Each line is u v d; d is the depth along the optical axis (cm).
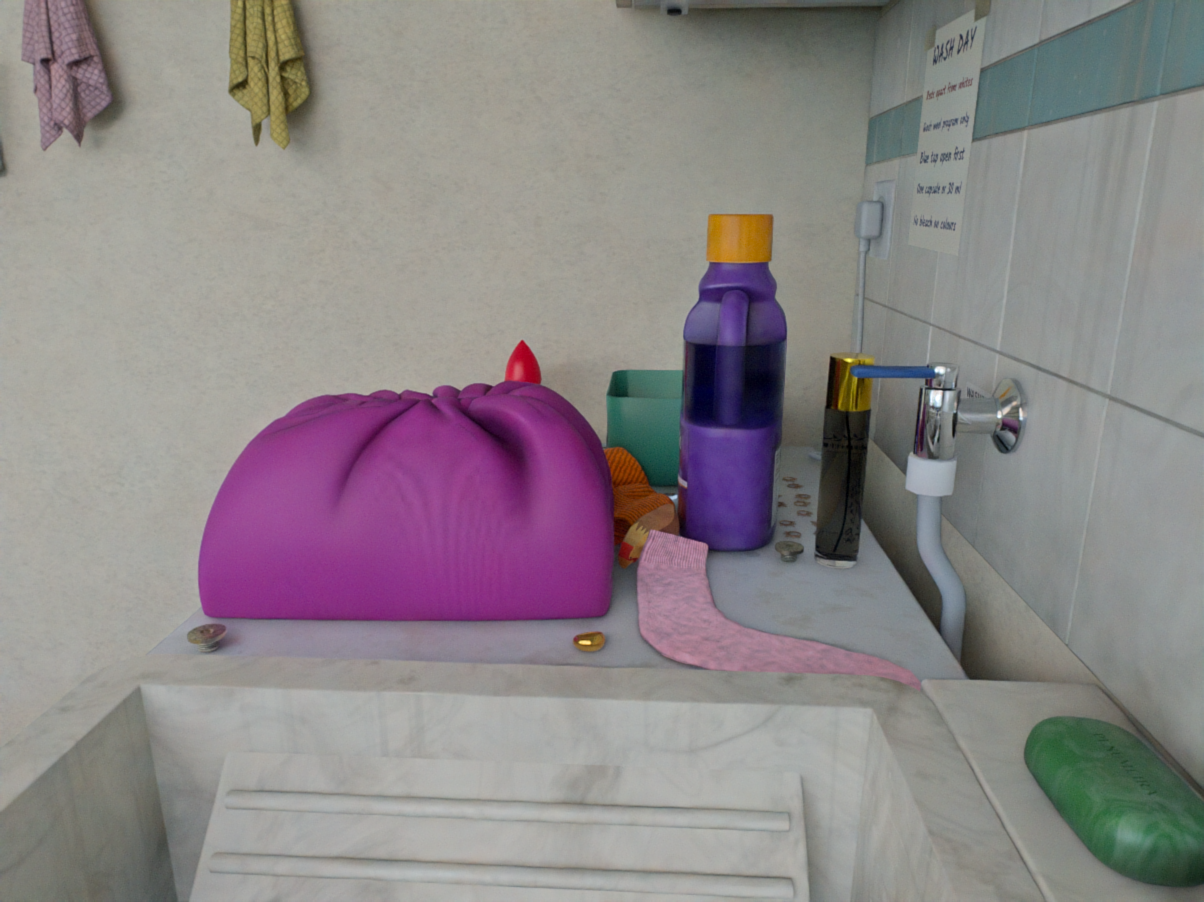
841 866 48.5
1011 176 60.2
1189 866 32.6
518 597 60.9
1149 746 42.5
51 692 131.6
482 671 49.5
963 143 69.6
